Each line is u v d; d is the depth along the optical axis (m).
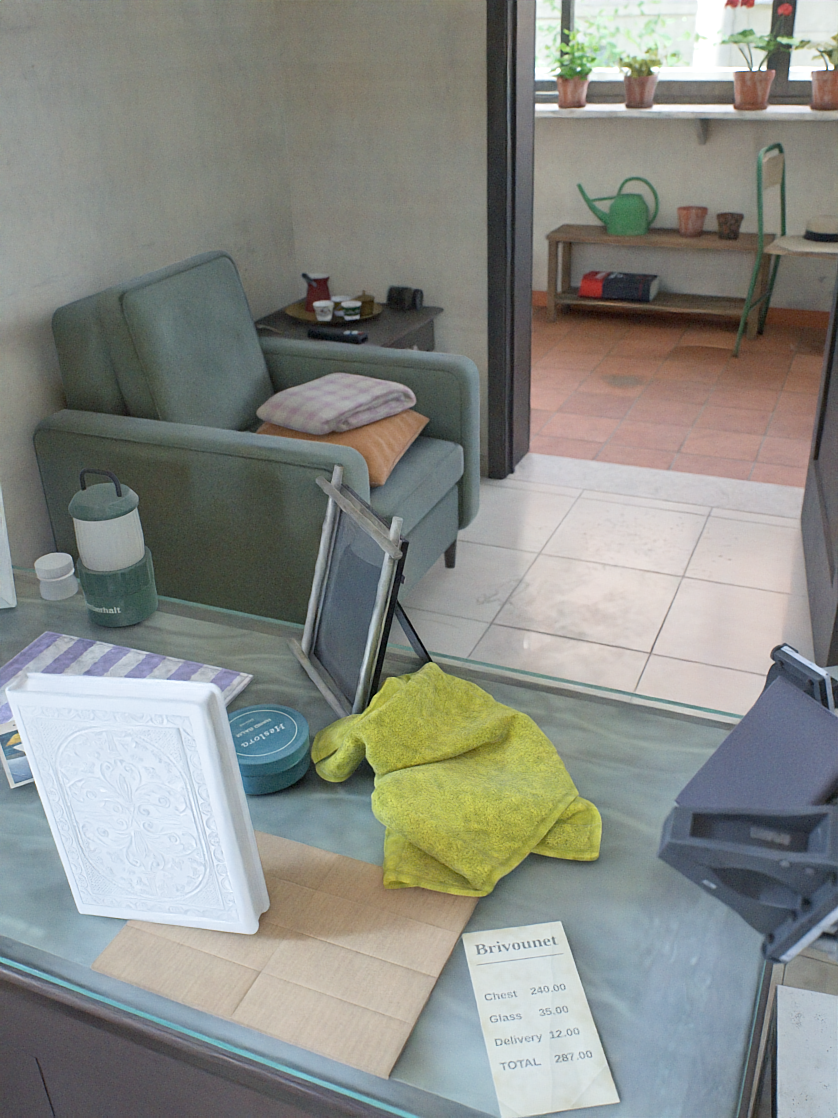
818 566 2.557
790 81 4.537
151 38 2.598
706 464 3.520
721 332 4.875
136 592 1.180
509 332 3.262
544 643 2.576
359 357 2.703
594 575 2.869
